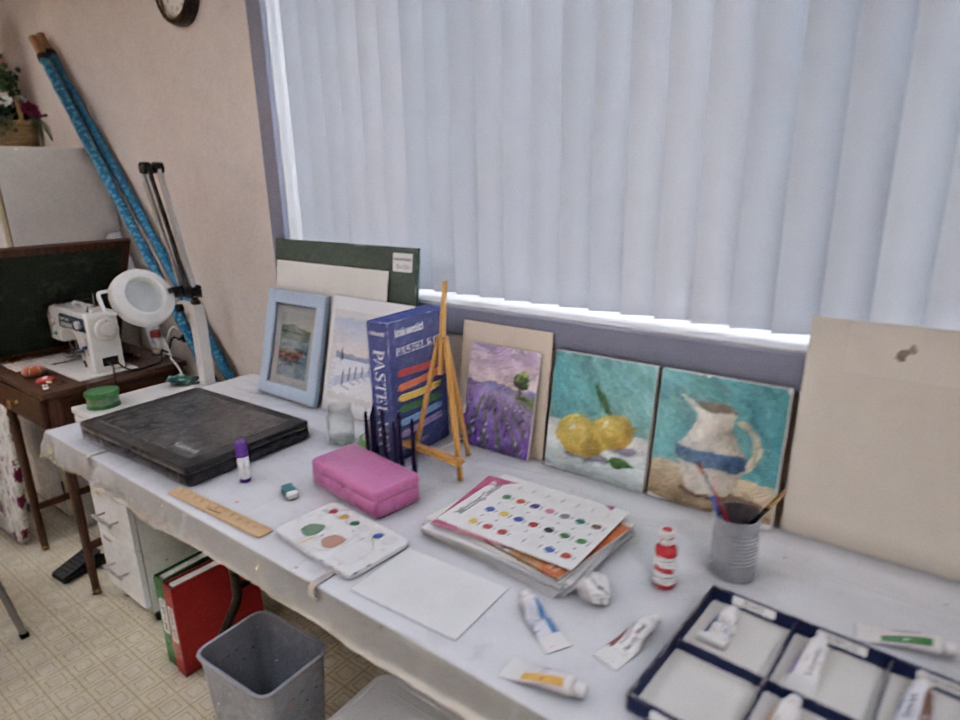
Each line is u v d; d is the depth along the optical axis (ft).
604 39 4.079
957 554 3.273
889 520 3.439
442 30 4.867
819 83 3.450
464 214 5.127
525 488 4.122
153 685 5.917
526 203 4.785
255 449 4.840
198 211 7.220
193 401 5.723
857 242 3.531
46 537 8.112
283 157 6.104
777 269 3.837
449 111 5.020
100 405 6.395
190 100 6.792
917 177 3.293
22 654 6.345
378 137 5.523
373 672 6.012
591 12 4.143
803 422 3.641
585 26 4.178
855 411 3.475
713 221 3.956
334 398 5.810
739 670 2.665
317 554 3.569
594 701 2.586
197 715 5.576
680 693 2.602
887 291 3.471
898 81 3.270
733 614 2.949
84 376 6.951
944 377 3.218
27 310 7.312
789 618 2.932
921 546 3.364
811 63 3.429
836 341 3.491
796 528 3.731
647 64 3.977
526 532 3.616
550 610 3.127
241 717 4.797
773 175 3.713
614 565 3.475
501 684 2.681
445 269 5.401
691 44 3.802
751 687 2.626
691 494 4.034
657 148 4.093
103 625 6.729
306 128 6.068
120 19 7.249
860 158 3.416
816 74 3.440
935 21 3.093
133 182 7.973
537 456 4.778
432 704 4.965
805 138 3.536
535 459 4.782
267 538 3.802
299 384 6.085
